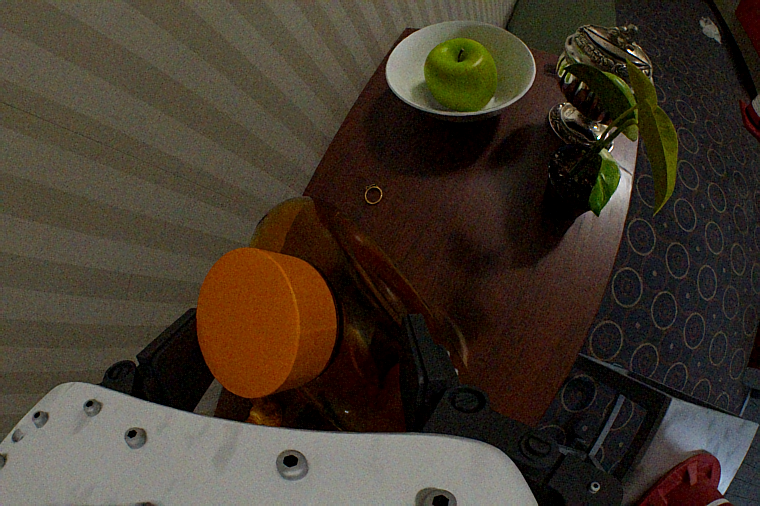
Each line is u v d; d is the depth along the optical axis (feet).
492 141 0.825
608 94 0.311
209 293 0.298
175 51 0.417
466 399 0.204
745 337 1.394
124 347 0.623
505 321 0.748
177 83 0.473
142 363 0.210
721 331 1.697
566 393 2.631
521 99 0.799
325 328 0.287
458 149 0.865
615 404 1.884
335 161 1.032
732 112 1.464
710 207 1.941
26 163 0.229
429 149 0.902
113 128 0.393
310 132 0.959
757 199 1.334
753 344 1.258
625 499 0.562
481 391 0.206
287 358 0.246
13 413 0.236
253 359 0.261
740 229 1.604
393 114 0.972
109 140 0.398
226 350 0.277
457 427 0.171
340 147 1.034
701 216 2.029
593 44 0.359
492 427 0.186
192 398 0.271
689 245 2.121
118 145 0.425
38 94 0.187
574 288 0.683
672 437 0.540
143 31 0.318
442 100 0.791
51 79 0.197
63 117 0.269
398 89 0.771
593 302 0.654
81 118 0.311
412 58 0.822
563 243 0.710
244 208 0.871
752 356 1.209
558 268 0.709
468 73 0.651
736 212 1.649
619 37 0.305
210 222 0.775
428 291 0.843
